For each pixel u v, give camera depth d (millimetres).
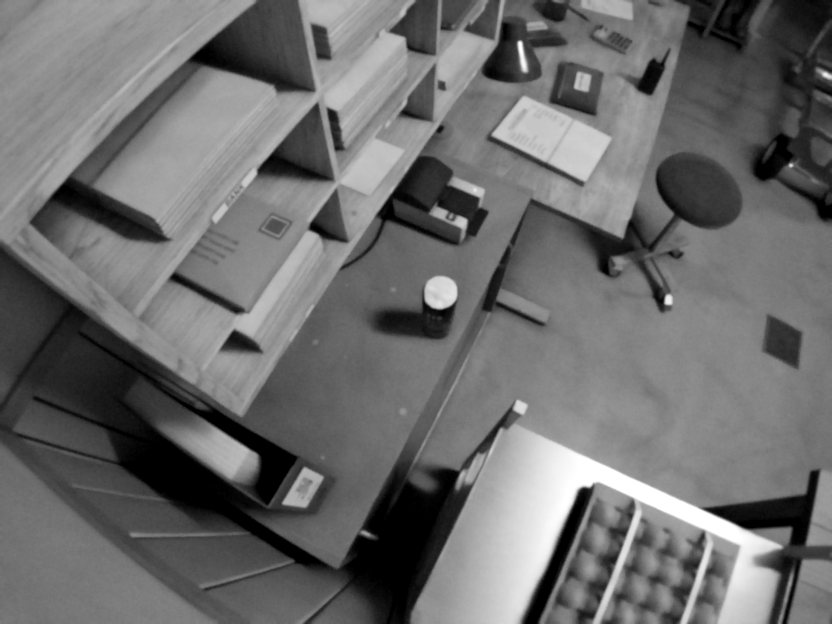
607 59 1535
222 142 346
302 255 566
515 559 782
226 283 450
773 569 755
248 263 459
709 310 1930
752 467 1641
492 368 1815
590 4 1691
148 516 605
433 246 1107
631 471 1647
